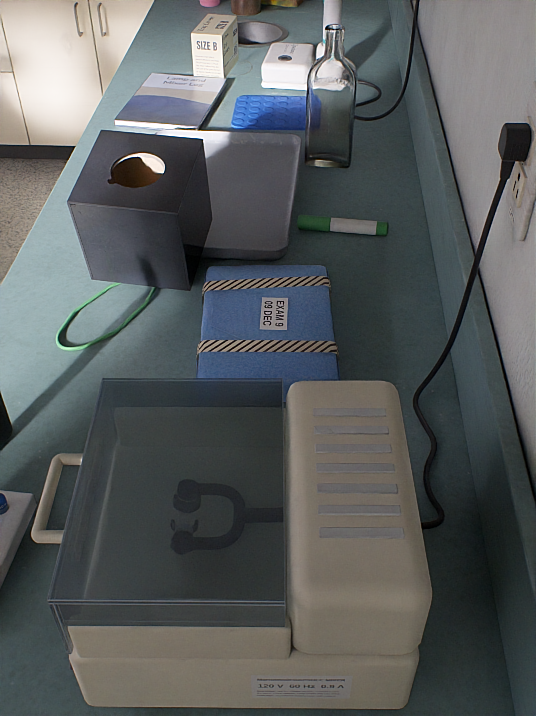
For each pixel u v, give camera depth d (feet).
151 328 2.972
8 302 3.105
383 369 2.784
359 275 3.221
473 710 1.865
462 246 2.792
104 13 8.438
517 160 2.057
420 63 4.107
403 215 3.574
